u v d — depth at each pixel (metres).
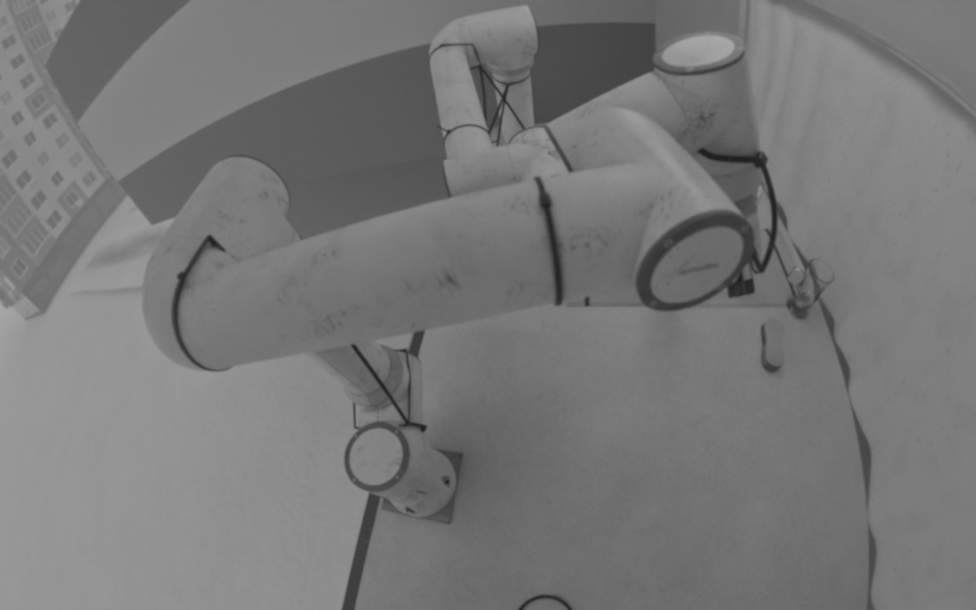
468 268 0.188
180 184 4.445
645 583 0.487
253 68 2.950
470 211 0.192
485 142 0.543
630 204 0.179
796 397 0.605
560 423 0.721
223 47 2.706
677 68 0.211
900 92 0.304
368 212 7.176
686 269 0.184
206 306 0.205
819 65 0.559
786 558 0.421
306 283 0.196
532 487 0.652
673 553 0.507
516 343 0.861
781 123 0.828
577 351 0.814
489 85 3.010
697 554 0.492
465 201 0.199
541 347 0.840
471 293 0.195
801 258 0.931
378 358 0.550
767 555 0.440
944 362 0.277
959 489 0.167
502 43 0.644
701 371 0.711
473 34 0.626
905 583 0.202
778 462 0.541
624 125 0.221
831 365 0.613
